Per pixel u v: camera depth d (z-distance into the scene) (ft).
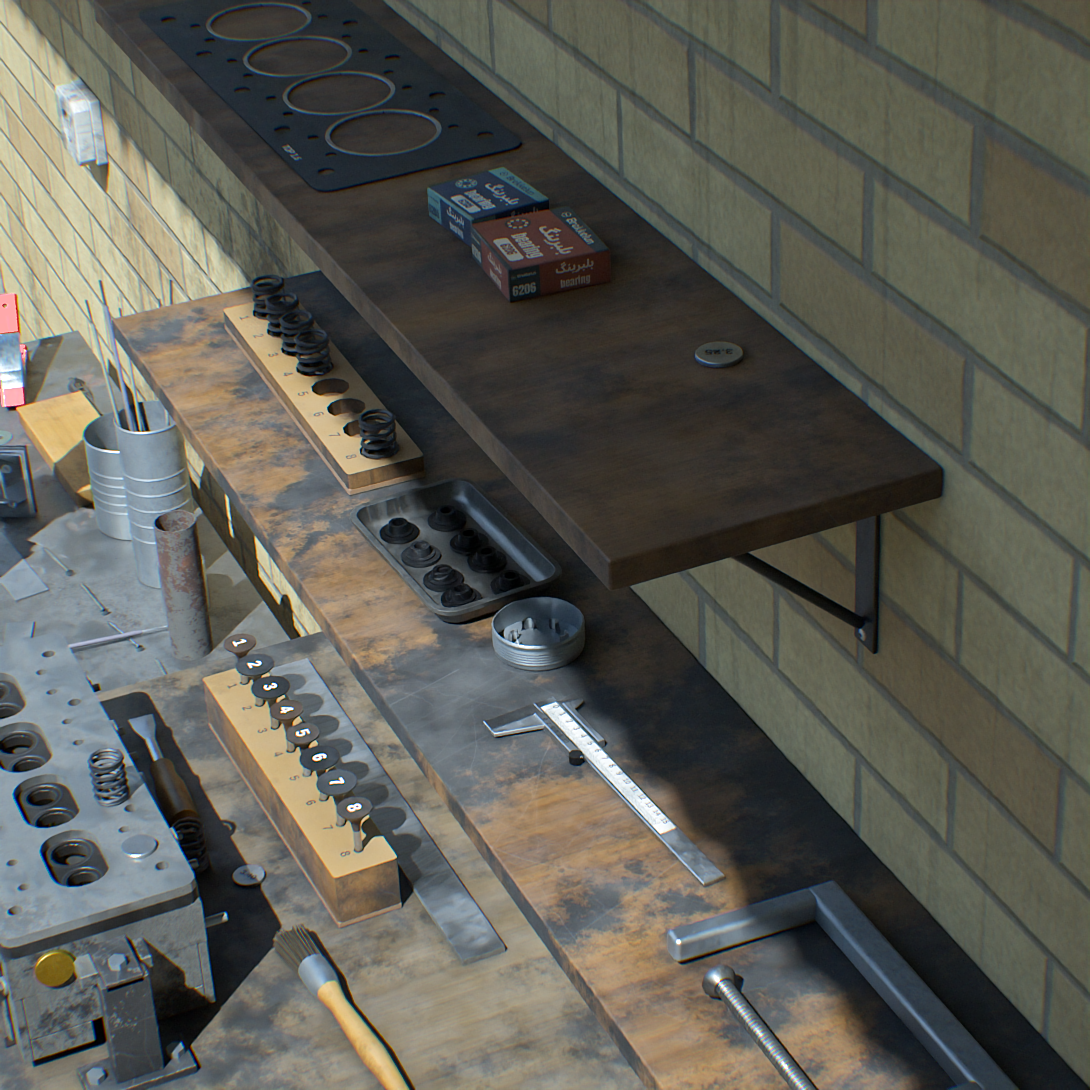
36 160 12.211
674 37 5.552
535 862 5.690
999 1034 5.171
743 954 5.406
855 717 5.587
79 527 10.174
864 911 5.502
